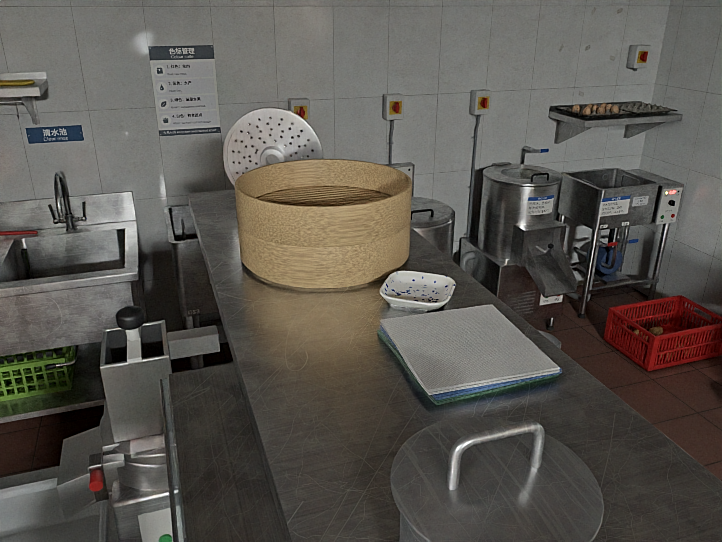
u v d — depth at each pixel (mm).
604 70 3734
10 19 2671
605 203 3582
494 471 430
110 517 1356
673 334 3275
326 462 575
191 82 2999
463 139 3602
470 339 745
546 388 685
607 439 607
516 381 682
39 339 2543
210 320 3450
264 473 604
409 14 3223
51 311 2516
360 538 495
